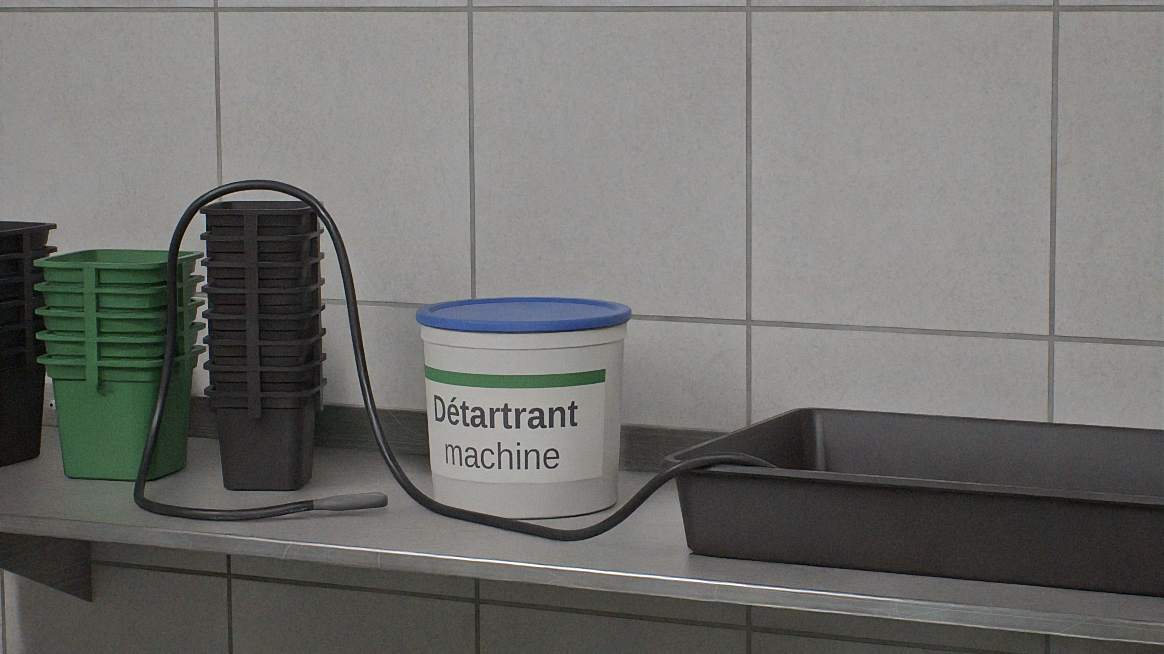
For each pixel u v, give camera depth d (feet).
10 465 6.239
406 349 6.367
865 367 5.890
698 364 6.056
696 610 6.125
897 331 5.850
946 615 4.823
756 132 5.936
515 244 6.216
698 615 6.125
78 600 6.848
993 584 4.959
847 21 5.820
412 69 6.278
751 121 5.938
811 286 5.922
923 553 5.008
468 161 6.243
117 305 5.953
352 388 6.441
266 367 5.833
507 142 6.195
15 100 6.759
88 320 5.954
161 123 6.585
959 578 5.001
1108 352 5.660
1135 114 5.580
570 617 6.263
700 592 5.021
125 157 6.640
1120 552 4.846
